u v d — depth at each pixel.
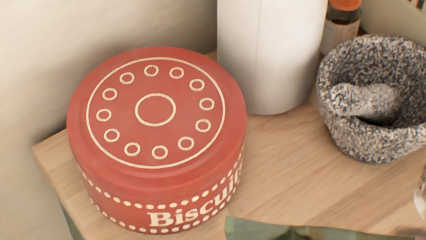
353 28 0.783
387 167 0.730
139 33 0.781
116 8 0.731
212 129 0.655
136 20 0.763
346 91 0.609
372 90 0.668
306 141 0.756
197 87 0.688
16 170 0.827
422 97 0.726
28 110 0.764
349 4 0.753
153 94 0.684
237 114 0.667
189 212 0.668
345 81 0.747
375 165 0.732
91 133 0.659
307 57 0.720
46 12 0.679
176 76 0.698
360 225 0.691
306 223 0.696
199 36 0.850
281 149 0.752
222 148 0.644
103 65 0.716
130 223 0.687
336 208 0.704
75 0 0.690
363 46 0.729
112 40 0.763
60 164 0.757
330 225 0.693
